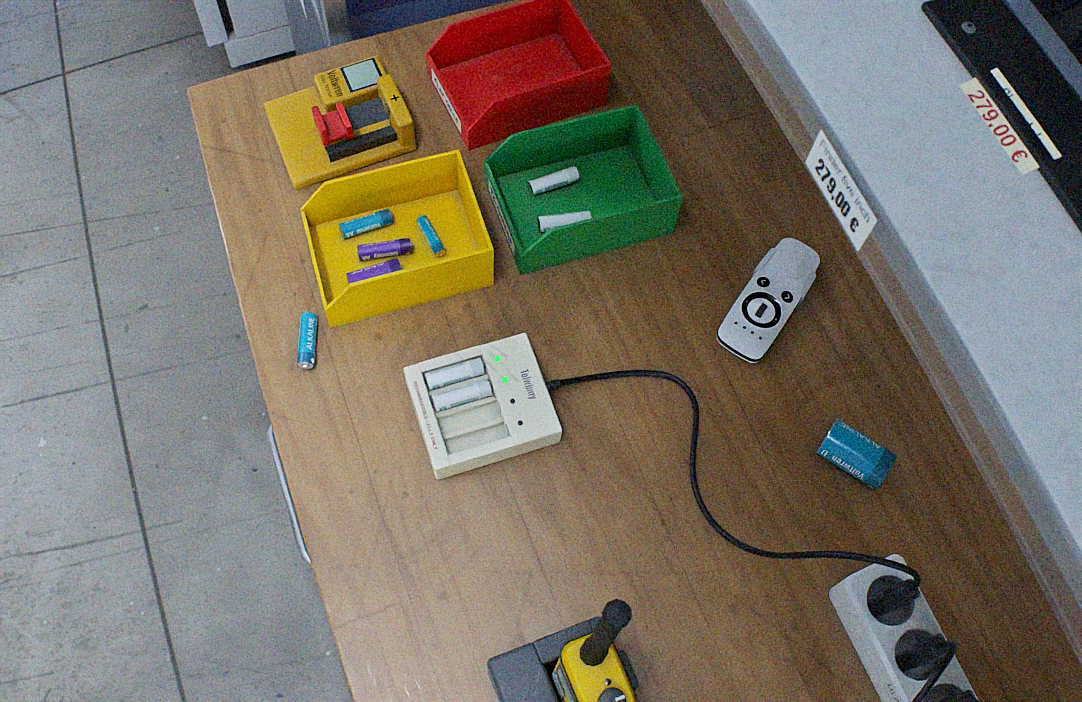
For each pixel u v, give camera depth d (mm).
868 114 468
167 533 1660
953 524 788
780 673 730
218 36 2004
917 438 823
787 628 746
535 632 739
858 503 795
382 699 712
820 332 866
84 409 1757
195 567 1636
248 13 1982
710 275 888
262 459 1730
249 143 937
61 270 1889
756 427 823
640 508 787
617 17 1030
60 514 1664
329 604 742
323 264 875
